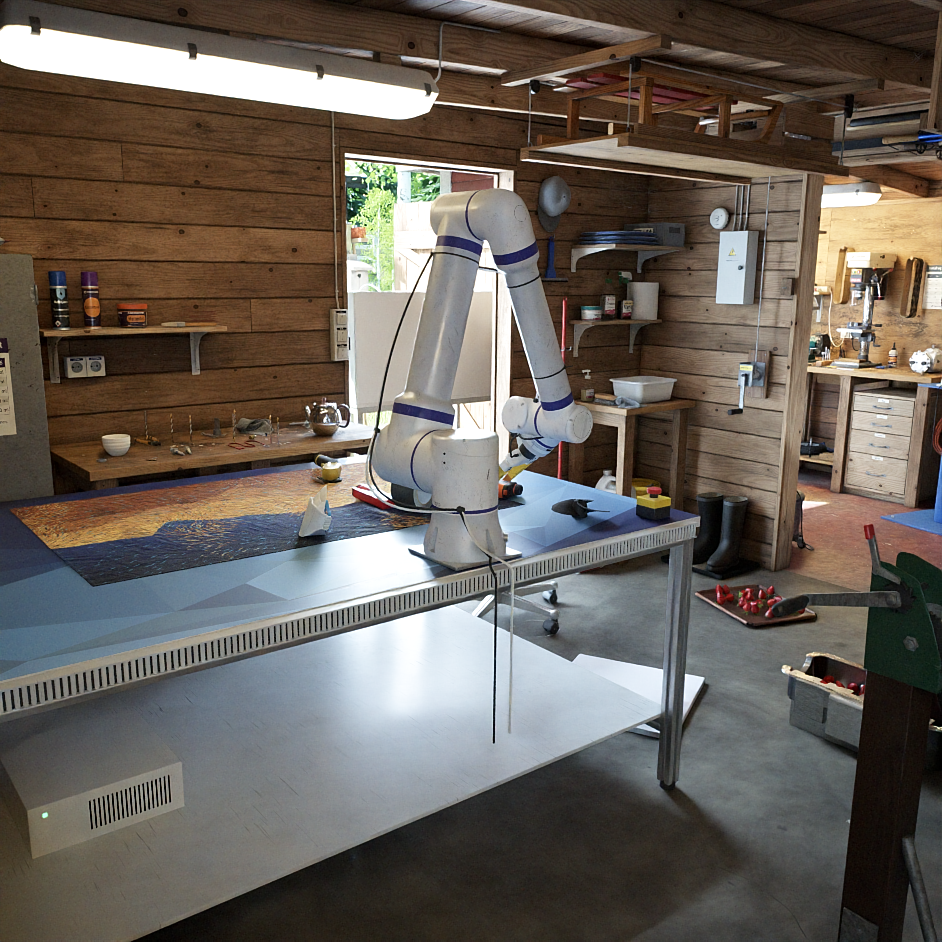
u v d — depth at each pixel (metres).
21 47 2.179
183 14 2.457
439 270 2.232
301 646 3.170
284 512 2.557
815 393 7.351
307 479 2.970
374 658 3.077
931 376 5.994
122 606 1.830
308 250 3.853
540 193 4.569
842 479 6.529
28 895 1.893
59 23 2.197
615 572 4.741
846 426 6.435
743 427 4.810
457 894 2.264
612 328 5.104
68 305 3.295
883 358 6.767
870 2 2.845
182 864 1.997
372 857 2.404
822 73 3.990
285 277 3.807
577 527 2.438
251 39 2.587
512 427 2.488
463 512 2.082
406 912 2.198
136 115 3.327
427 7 2.810
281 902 2.229
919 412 6.018
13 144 3.096
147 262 3.444
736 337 4.772
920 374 6.113
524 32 3.148
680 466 5.045
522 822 2.565
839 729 2.945
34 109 3.117
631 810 2.628
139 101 3.326
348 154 3.909
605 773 2.822
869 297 6.561
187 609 1.817
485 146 4.349
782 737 3.054
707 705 3.277
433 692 2.831
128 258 3.398
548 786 2.747
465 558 2.100
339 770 2.381
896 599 1.772
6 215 3.122
